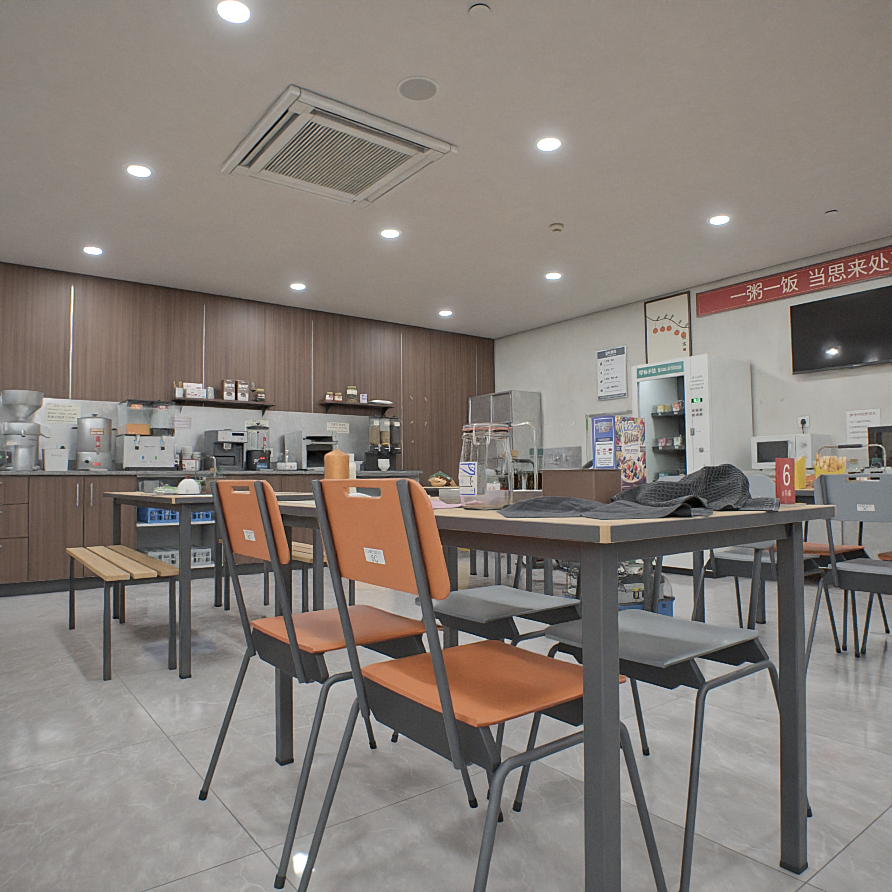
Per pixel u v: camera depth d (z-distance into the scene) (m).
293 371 6.543
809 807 1.498
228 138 3.296
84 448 4.993
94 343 5.444
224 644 3.208
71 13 2.356
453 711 0.981
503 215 4.338
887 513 2.331
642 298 6.393
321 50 2.619
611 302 6.535
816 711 2.184
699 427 5.147
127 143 3.317
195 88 2.858
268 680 2.625
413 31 2.513
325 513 1.171
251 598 4.469
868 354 4.727
